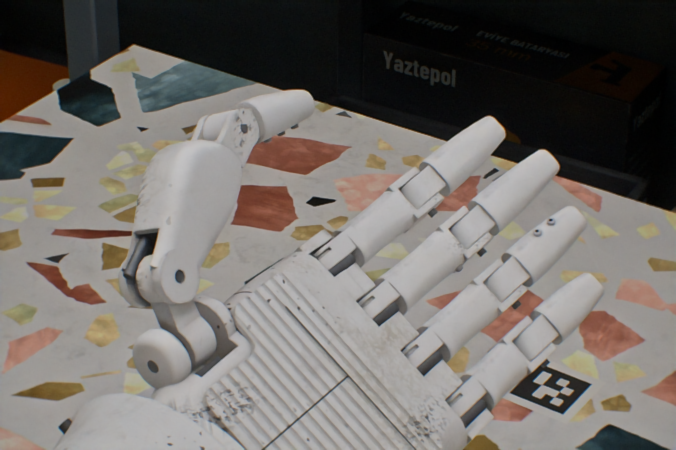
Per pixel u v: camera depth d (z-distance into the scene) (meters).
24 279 1.083
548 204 1.166
